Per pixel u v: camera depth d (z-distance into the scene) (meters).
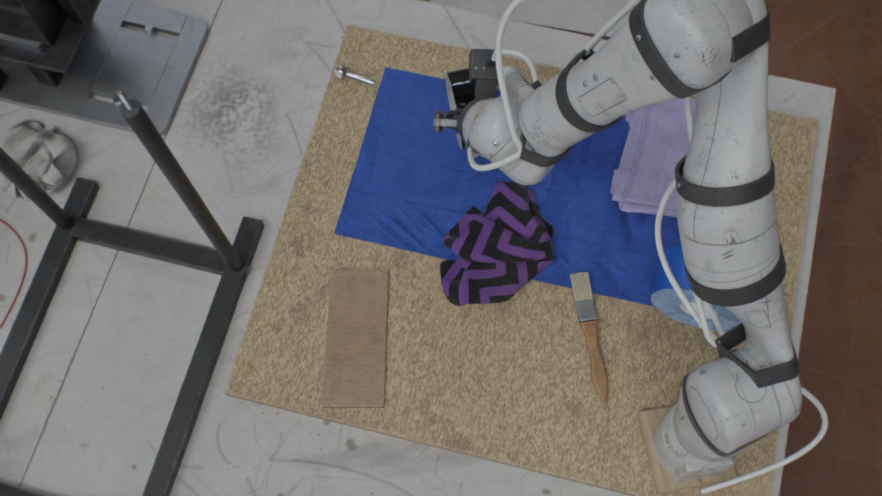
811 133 1.486
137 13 1.598
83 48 1.575
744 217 0.876
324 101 1.523
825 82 2.508
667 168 1.459
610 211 1.443
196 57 1.572
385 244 1.431
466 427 1.332
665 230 1.430
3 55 1.437
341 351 1.369
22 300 1.432
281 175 1.498
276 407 1.360
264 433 1.352
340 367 1.360
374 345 1.371
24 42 1.425
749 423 0.998
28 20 1.459
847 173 2.413
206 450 1.345
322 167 1.481
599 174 1.465
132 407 1.370
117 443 1.351
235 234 1.463
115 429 1.359
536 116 0.986
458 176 1.468
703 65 0.774
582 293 1.385
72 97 1.542
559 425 1.330
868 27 2.566
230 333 1.406
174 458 1.322
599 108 0.898
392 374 1.361
